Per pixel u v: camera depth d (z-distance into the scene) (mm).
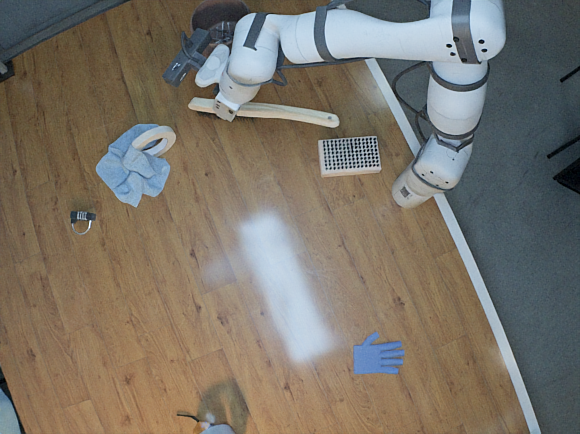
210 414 1049
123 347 1078
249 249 1125
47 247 1125
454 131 688
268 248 1125
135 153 1066
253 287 1107
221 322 1092
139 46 1233
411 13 2154
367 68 1216
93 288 1106
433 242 1127
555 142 2027
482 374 1063
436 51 492
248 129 1183
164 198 1149
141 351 1077
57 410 1044
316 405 1053
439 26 457
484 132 2034
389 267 1116
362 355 1070
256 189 1153
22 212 1143
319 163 1165
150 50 1230
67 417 1041
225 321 1092
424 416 1046
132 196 1139
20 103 1205
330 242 1128
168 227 1135
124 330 1087
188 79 1211
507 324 1868
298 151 1171
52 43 1242
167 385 1062
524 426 1034
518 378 1062
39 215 1141
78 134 1184
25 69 1226
